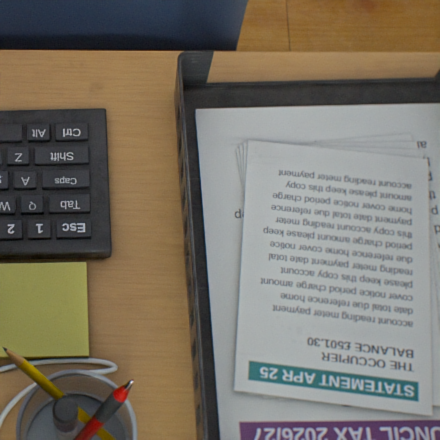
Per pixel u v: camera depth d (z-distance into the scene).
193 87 0.844
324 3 1.728
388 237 0.784
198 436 0.724
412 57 0.856
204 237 0.799
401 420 0.735
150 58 0.867
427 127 0.824
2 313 0.776
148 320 0.779
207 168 0.819
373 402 0.736
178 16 0.895
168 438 0.744
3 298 0.781
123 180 0.825
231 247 0.792
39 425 0.749
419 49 1.686
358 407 0.740
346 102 0.838
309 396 0.740
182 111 0.775
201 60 0.804
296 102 0.841
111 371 0.742
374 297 0.767
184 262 0.796
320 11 1.723
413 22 1.706
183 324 0.776
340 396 0.739
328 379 0.744
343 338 0.756
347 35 1.702
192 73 0.823
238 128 0.831
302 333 0.758
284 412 0.741
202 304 0.778
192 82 0.837
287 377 0.746
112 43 0.947
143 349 0.770
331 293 0.769
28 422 0.737
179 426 0.747
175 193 0.818
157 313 0.781
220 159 0.821
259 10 1.729
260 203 0.800
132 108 0.850
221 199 0.808
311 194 0.801
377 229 0.787
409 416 0.736
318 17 1.718
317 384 0.743
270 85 0.841
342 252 0.781
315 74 0.854
